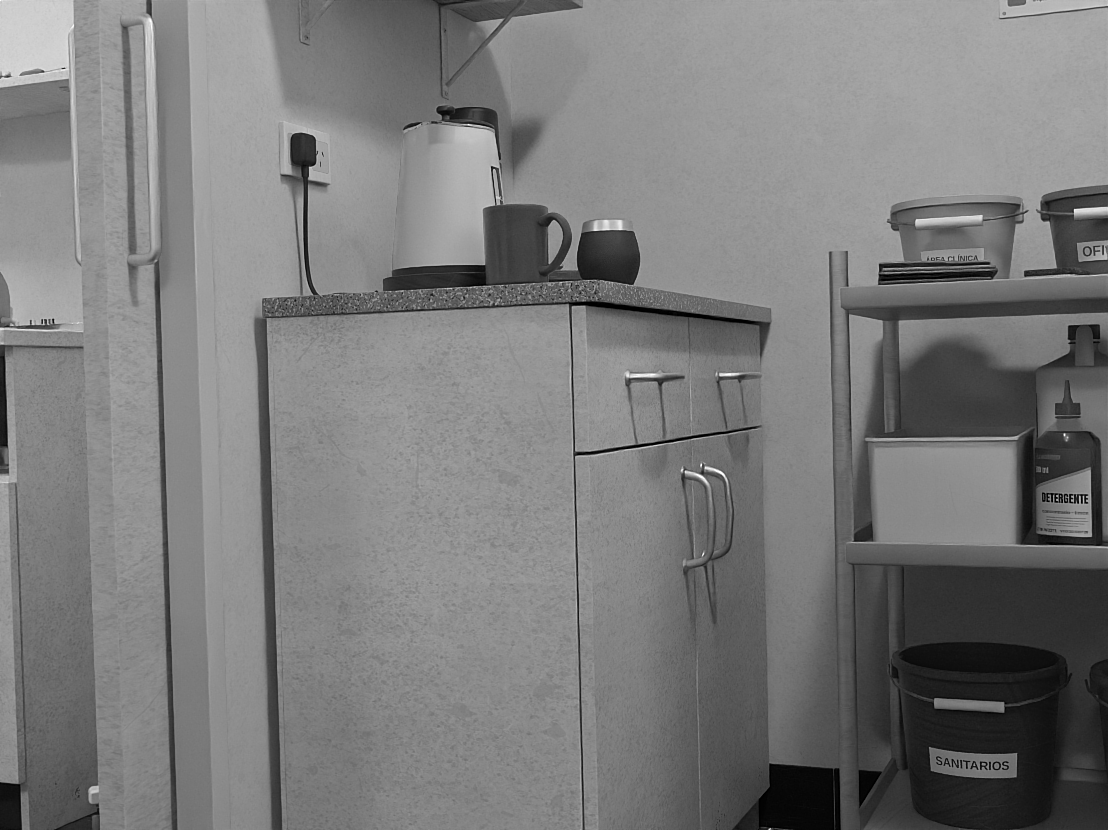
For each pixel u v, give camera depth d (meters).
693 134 2.423
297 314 1.763
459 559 1.693
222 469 1.726
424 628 1.713
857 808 1.847
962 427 2.269
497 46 2.496
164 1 1.680
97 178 1.622
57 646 2.504
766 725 2.375
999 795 1.913
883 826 1.953
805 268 2.357
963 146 2.256
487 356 1.671
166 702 1.707
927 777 1.963
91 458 1.637
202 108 1.690
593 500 1.638
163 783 1.699
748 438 2.295
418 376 1.706
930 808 1.965
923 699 1.931
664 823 1.862
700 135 2.418
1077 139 2.192
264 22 1.825
